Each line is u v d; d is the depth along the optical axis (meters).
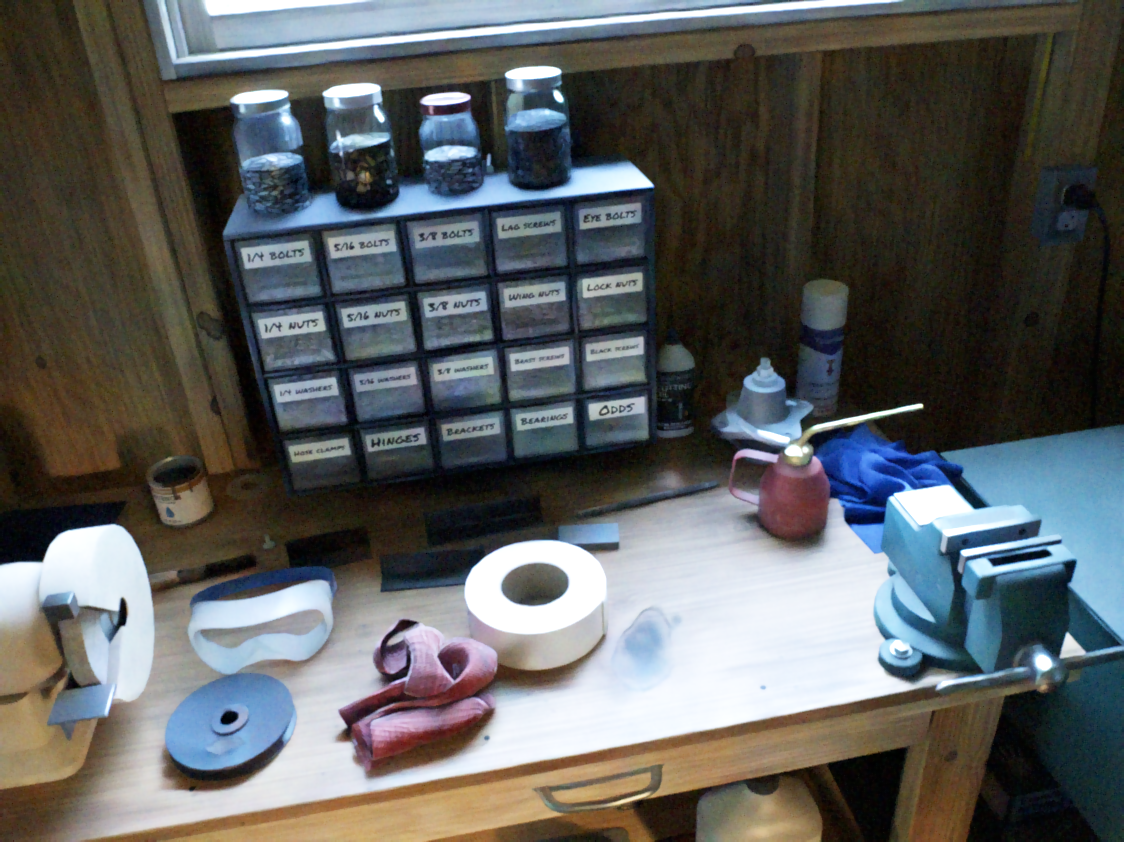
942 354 1.617
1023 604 0.848
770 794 1.280
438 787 0.887
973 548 0.917
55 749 0.905
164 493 1.230
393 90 1.246
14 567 0.884
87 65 1.164
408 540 1.208
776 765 1.050
